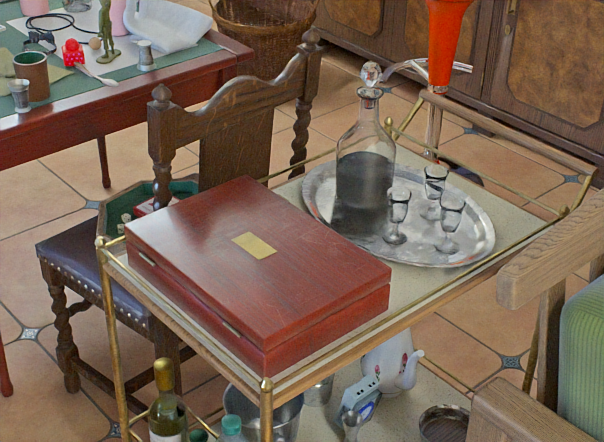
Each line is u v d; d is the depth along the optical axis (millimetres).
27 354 2367
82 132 2044
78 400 2233
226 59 2172
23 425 2164
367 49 3725
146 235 1433
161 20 2297
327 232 1449
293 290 1324
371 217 1630
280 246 1415
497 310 2547
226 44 2241
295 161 1862
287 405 1872
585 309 1323
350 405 1838
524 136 1715
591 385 1340
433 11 2706
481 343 2433
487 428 1444
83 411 2203
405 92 3690
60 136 2011
